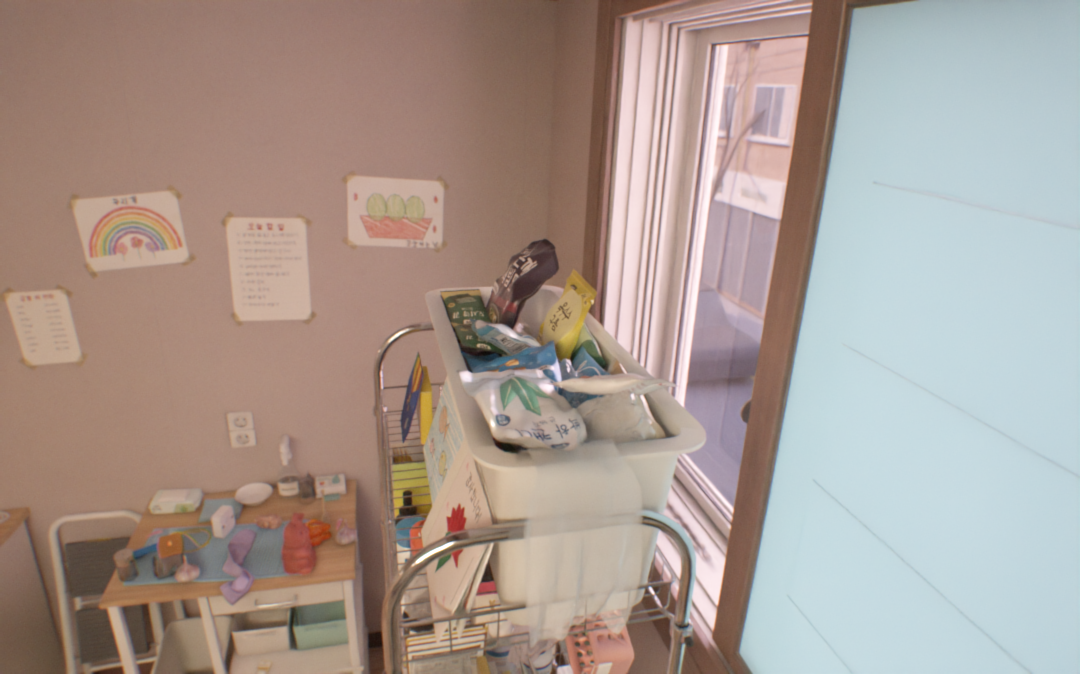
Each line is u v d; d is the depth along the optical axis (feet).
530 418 1.912
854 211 2.496
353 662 6.017
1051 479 1.765
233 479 6.683
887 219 2.334
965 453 2.051
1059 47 1.691
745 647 3.435
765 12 3.513
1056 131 1.702
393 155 6.019
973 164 1.961
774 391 3.004
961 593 2.076
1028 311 1.812
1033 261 1.788
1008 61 1.820
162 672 5.967
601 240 4.968
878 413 2.430
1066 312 1.704
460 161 6.196
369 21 5.585
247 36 5.369
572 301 2.746
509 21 5.886
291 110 5.663
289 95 5.617
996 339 1.922
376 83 5.772
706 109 4.613
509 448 2.185
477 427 1.983
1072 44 1.664
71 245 5.535
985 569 1.984
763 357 3.075
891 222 2.316
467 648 2.485
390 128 5.932
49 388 5.884
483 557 2.036
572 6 5.488
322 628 6.093
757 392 3.139
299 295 6.222
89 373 5.939
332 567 5.710
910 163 2.210
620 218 4.912
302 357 6.441
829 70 2.520
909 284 2.252
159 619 6.690
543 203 6.551
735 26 4.127
